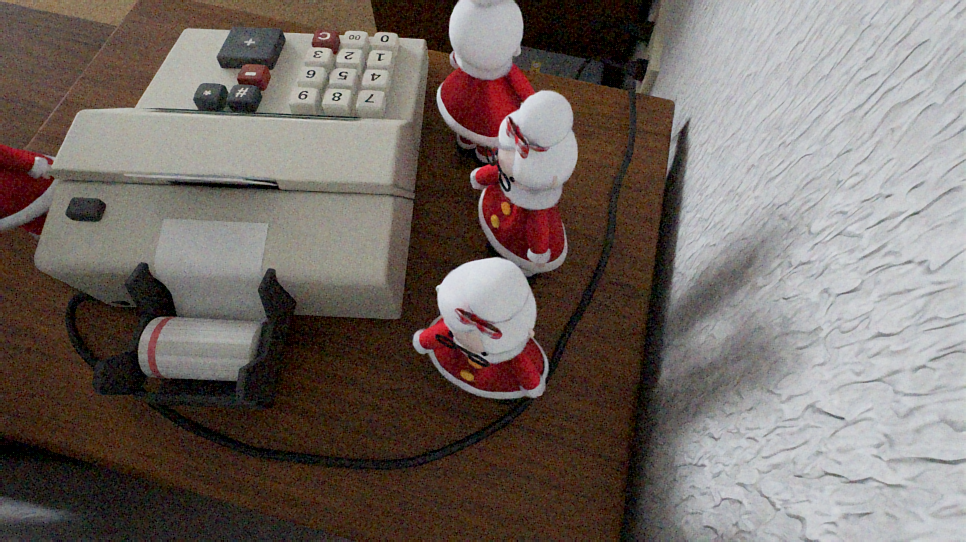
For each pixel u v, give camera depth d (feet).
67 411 0.986
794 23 0.819
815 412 0.531
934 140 0.457
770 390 0.627
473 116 1.017
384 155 0.915
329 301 0.961
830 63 0.674
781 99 0.799
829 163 0.619
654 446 0.992
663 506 0.875
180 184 0.941
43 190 0.965
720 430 0.733
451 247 1.144
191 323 0.860
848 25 0.652
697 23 1.505
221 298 0.917
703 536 0.707
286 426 0.982
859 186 0.549
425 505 0.931
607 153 1.255
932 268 0.425
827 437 0.503
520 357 0.722
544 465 0.962
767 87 0.866
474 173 0.925
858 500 0.444
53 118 1.269
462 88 0.988
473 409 1.001
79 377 1.013
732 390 0.726
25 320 1.058
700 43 1.409
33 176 0.928
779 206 0.719
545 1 2.733
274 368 0.879
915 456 0.397
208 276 0.871
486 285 0.559
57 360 1.025
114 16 4.522
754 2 1.039
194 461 0.954
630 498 1.060
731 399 0.723
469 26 0.828
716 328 0.834
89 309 1.070
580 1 2.681
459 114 1.033
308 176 0.892
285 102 1.118
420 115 1.217
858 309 0.503
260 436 0.974
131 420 0.981
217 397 0.842
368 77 1.126
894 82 0.533
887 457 0.424
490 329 0.603
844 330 0.517
